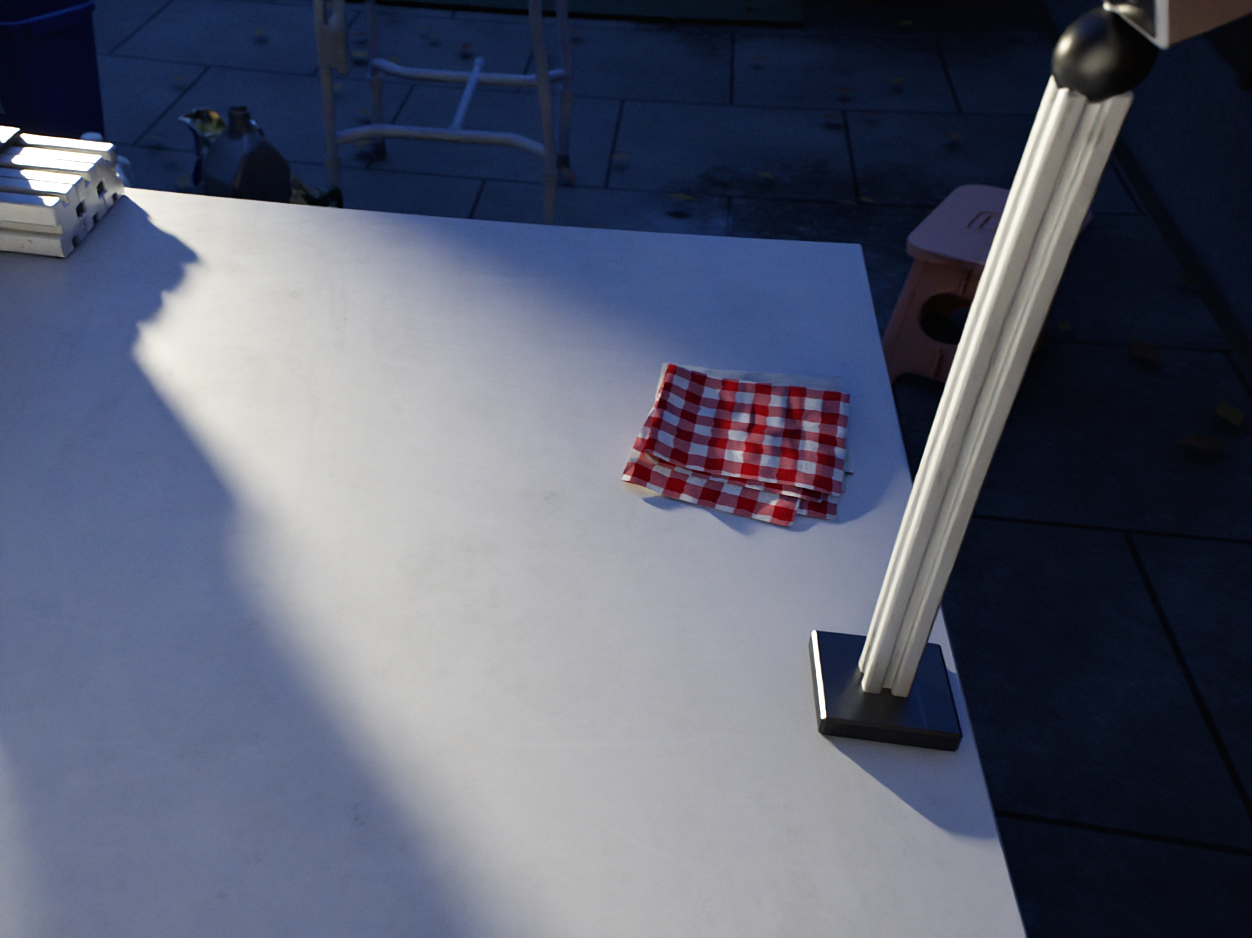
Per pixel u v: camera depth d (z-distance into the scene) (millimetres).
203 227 954
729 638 602
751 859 501
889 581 533
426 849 501
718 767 538
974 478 478
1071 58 383
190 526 664
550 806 519
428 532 664
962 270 2092
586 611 615
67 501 680
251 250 926
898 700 555
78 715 557
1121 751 1570
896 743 549
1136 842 1464
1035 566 1847
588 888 488
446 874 492
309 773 531
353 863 495
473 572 638
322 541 656
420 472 707
